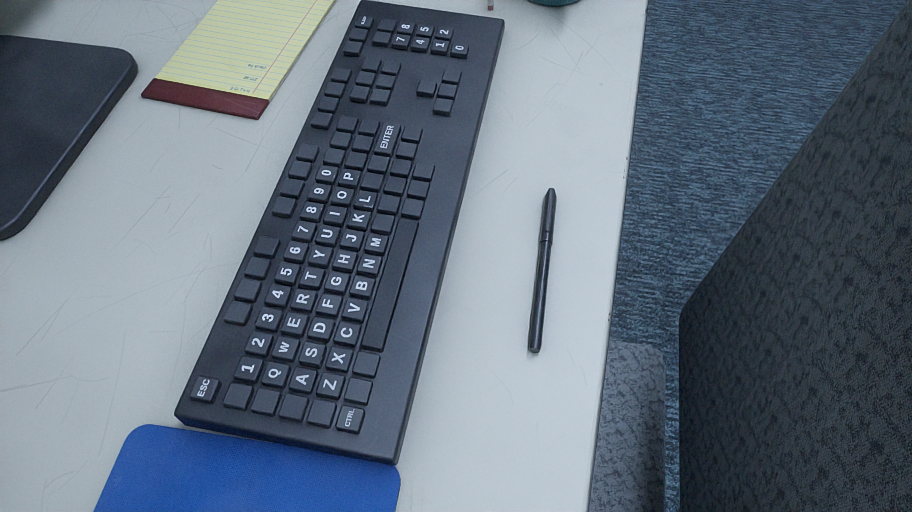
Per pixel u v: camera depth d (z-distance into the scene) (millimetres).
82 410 449
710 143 1541
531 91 602
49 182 556
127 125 605
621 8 663
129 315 490
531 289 484
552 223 506
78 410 449
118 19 698
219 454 423
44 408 451
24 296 504
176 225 536
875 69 350
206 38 664
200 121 603
